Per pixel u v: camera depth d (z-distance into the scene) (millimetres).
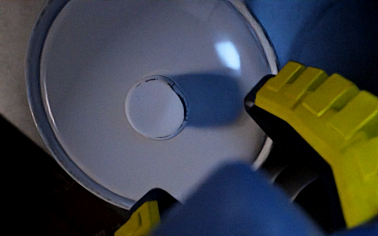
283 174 275
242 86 189
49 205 1129
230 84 188
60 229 1154
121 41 175
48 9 168
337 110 96
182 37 179
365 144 83
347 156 85
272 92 117
